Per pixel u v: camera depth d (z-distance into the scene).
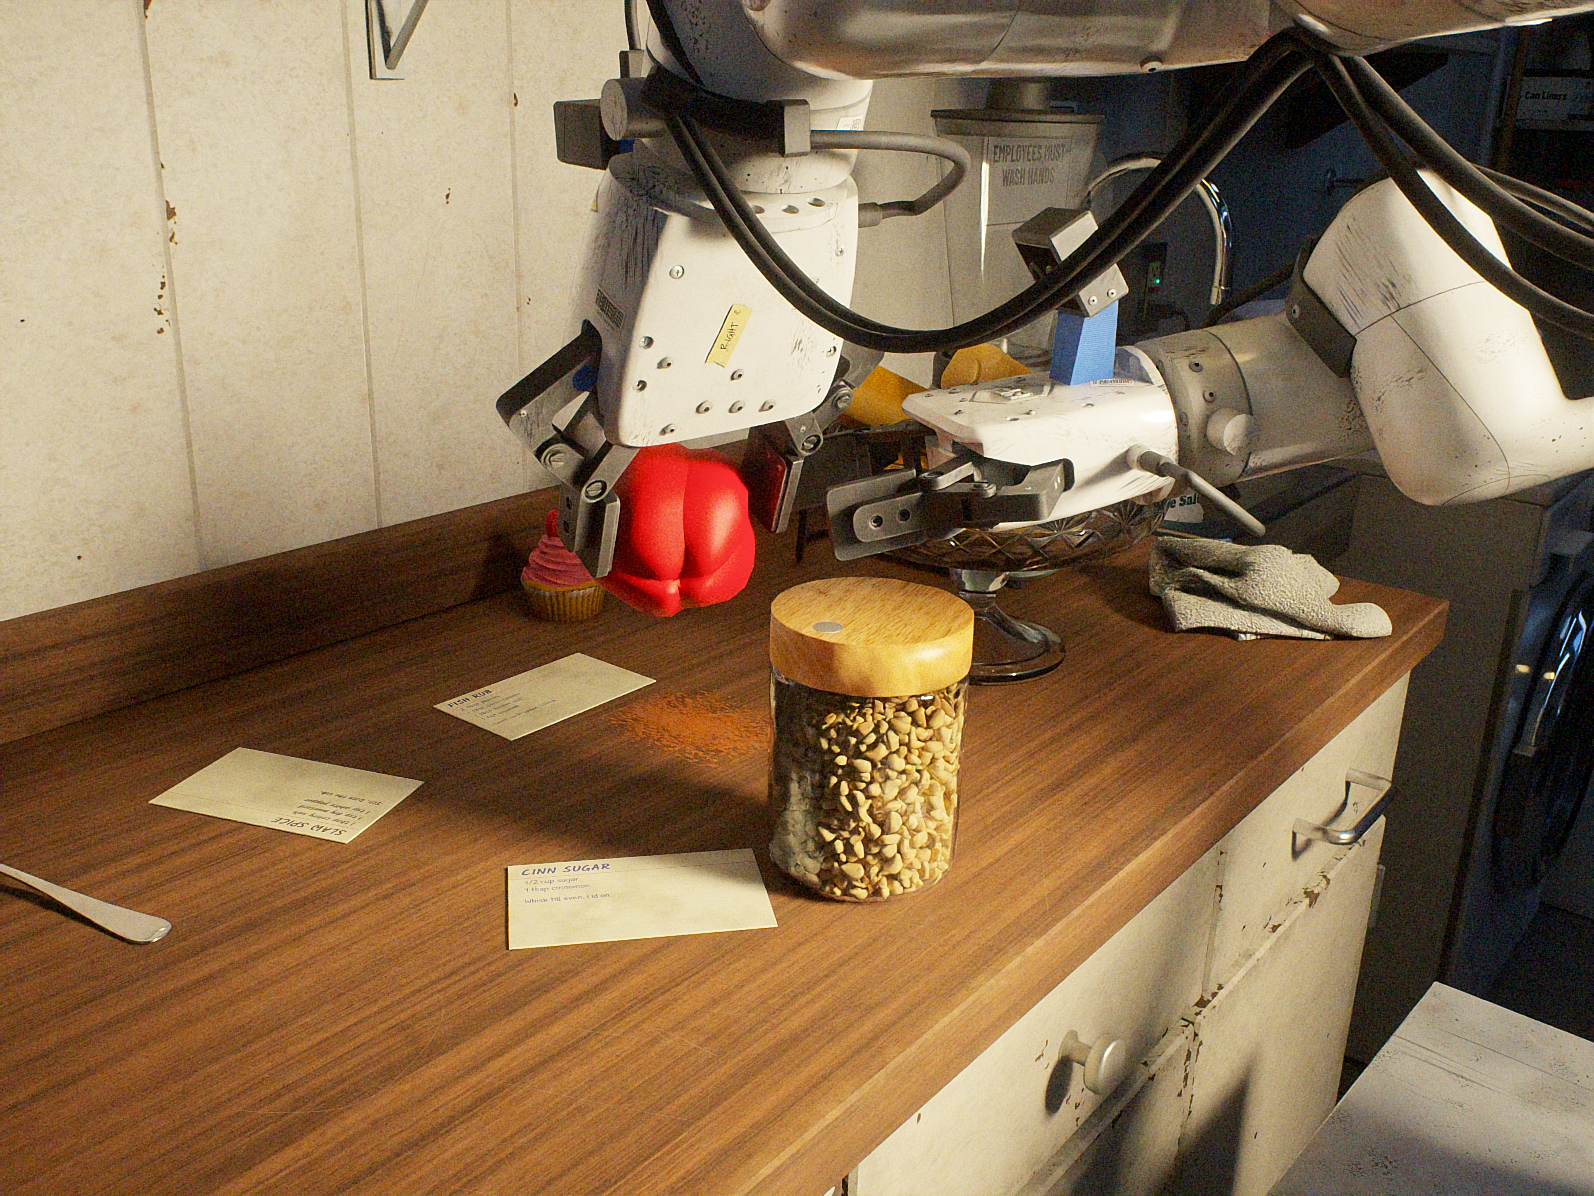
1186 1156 1.010
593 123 0.536
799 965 0.667
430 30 1.006
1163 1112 0.947
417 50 1.001
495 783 0.832
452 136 1.040
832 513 0.601
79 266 0.855
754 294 0.504
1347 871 1.186
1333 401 0.659
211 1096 0.570
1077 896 0.731
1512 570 1.717
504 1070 0.590
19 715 0.863
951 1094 0.688
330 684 0.961
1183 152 0.337
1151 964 0.867
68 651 0.878
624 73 0.551
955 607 0.717
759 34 0.376
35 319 0.843
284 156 0.942
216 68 0.893
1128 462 0.626
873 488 0.602
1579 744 2.139
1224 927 0.964
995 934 0.696
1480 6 0.240
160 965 0.653
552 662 1.005
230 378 0.947
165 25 0.863
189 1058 0.592
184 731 0.886
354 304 1.007
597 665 1.002
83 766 0.837
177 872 0.729
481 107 1.054
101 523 0.901
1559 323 0.309
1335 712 1.000
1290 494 1.609
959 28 0.364
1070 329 0.653
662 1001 0.638
